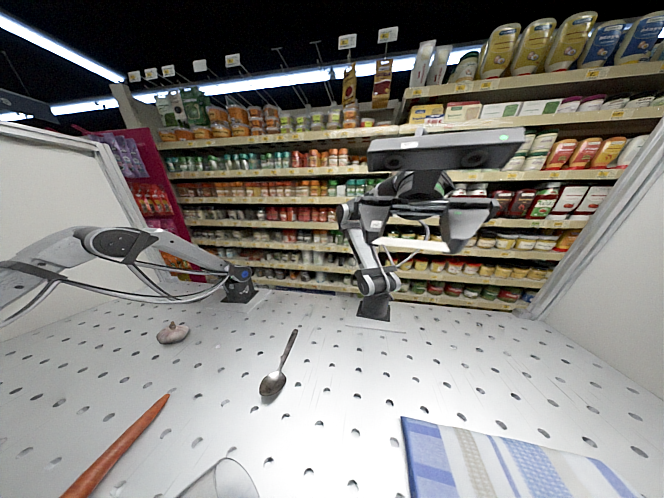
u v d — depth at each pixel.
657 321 0.309
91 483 0.196
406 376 0.335
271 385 0.315
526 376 0.345
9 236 0.407
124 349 0.394
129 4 1.244
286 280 1.312
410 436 0.237
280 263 1.220
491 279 0.988
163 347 0.400
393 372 0.343
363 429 0.256
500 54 0.639
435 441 0.234
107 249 0.265
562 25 0.599
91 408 0.281
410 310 0.543
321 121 0.839
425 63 0.691
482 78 0.691
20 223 0.419
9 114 2.677
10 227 0.407
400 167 0.190
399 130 0.767
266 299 0.601
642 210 0.339
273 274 1.335
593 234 0.384
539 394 0.304
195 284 0.709
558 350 0.396
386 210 0.202
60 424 0.260
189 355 0.379
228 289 0.545
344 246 1.073
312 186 0.978
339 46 0.687
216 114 0.909
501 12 1.285
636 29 0.568
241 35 1.470
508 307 1.042
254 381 0.324
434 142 0.164
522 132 0.145
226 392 0.305
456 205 0.190
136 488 0.202
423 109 0.739
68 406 0.283
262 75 1.868
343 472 0.215
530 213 0.841
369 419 0.268
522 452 0.223
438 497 0.187
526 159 0.770
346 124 0.815
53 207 0.461
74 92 2.241
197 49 1.606
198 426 0.259
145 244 0.307
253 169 0.965
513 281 0.970
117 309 0.541
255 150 1.101
